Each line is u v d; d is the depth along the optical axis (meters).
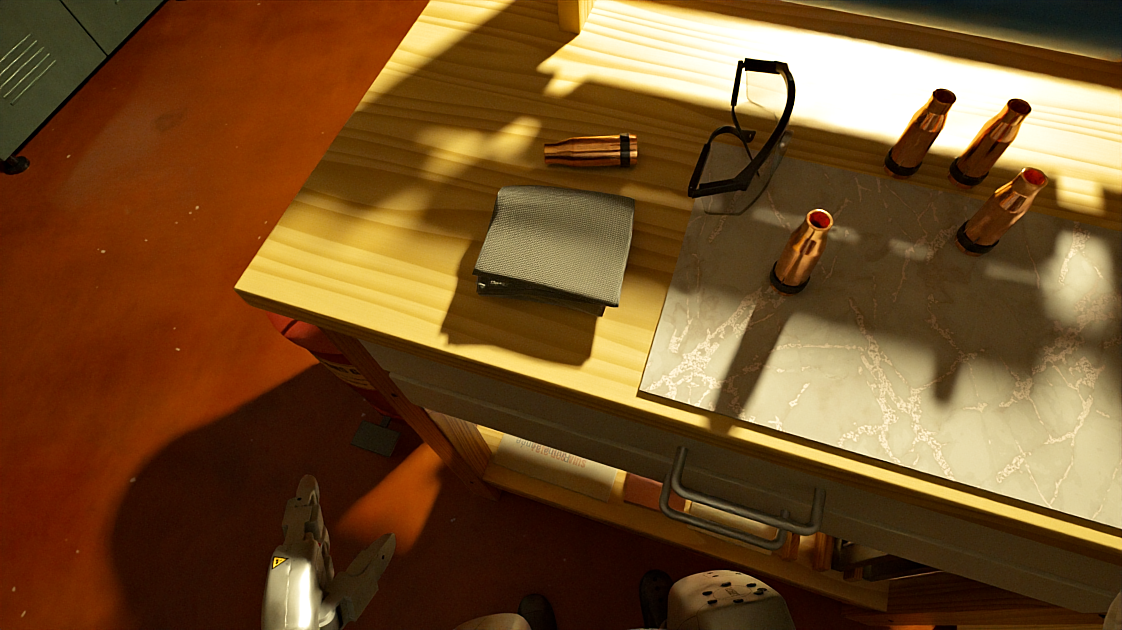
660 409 0.396
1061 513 0.356
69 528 1.209
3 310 1.464
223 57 1.884
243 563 1.168
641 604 1.103
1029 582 0.497
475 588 1.135
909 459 0.372
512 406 0.528
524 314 0.433
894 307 0.423
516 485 1.027
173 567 1.168
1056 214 0.459
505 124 0.522
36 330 1.434
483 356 0.418
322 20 1.952
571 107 0.529
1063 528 0.352
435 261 0.457
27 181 1.665
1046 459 0.369
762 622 0.471
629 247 0.429
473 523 1.191
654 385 0.401
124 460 1.274
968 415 0.384
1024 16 0.436
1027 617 0.644
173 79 1.844
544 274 0.420
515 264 0.424
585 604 1.116
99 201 1.620
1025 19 0.437
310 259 0.462
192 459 1.271
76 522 1.215
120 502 1.232
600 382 0.406
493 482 1.031
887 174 0.483
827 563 0.911
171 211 1.594
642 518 0.994
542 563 1.152
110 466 1.269
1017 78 0.530
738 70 0.499
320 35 1.917
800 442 0.382
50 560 1.181
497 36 0.578
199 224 1.570
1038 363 0.399
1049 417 0.382
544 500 1.021
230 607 1.131
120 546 1.190
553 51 0.565
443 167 0.501
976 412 0.385
